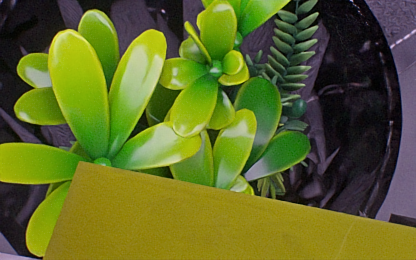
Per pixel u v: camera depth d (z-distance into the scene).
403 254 0.059
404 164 0.245
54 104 0.141
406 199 0.243
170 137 0.138
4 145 0.124
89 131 0.135
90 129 0.135
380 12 0.253
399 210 0.242
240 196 0.062
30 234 0.122
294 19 0.166
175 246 0.052
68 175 0.132
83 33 0.145
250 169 0.163
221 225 0.057
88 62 0.130
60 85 0.131
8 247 0.237
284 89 0.185
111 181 0.059
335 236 0.059
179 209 0.057
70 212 0.054
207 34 0.145
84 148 0.136
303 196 0.205
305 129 0.214
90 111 0.133
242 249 0.054
